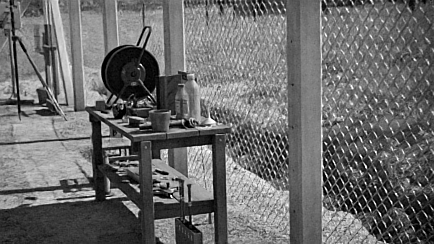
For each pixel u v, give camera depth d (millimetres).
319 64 3279
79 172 5629
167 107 4107
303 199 3360
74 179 5408
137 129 3713
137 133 3598
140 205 3695
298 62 3258
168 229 4113
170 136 3572
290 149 3402
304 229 3384
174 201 3739
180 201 3456
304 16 3224
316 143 3335
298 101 3288
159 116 3574
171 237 3970
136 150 3592
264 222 4162
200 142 3676
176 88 4120
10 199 4918
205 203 3732
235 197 4459
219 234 3723
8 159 6241
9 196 4999
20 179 5485
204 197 3790
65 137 7162
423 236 4352
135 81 4438
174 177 4198
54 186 5222
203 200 3734
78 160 6072
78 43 8777
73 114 8700
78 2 8700
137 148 3591
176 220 3475
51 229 4209
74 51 8779
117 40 6951
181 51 5113
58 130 7607
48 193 5032
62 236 4071
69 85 9638
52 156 6283
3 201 4875
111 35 6930
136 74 4432
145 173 3565
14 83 10041
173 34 5078
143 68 4436
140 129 3695
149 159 3559
